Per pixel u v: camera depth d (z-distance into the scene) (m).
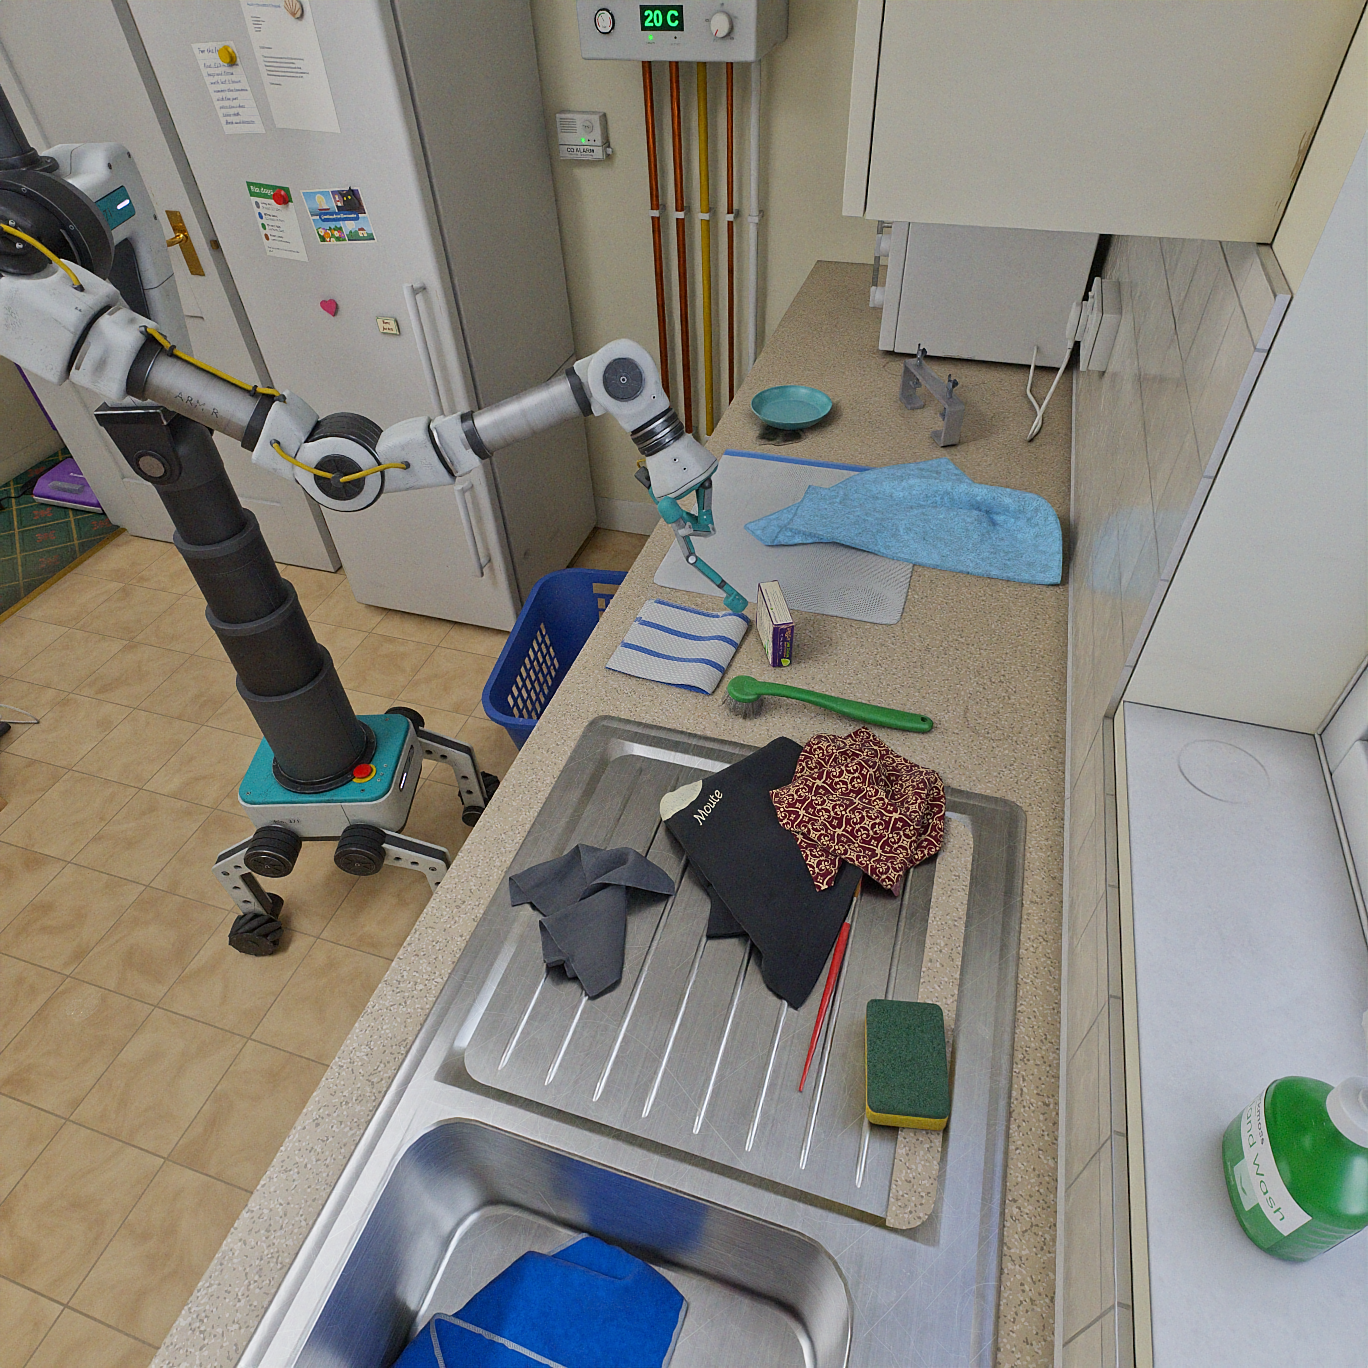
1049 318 1.631
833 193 2.086
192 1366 0.624
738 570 1.275
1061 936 0.840
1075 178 0.660
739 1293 0.784
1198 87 0.604
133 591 2.818
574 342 2.557
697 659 1.120
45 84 2.014
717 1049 0.775
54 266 0.926
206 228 2.145
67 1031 1.758
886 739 1.030
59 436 3.535
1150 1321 0.495
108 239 1.011
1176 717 0.824
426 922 0.876
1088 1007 0.713
